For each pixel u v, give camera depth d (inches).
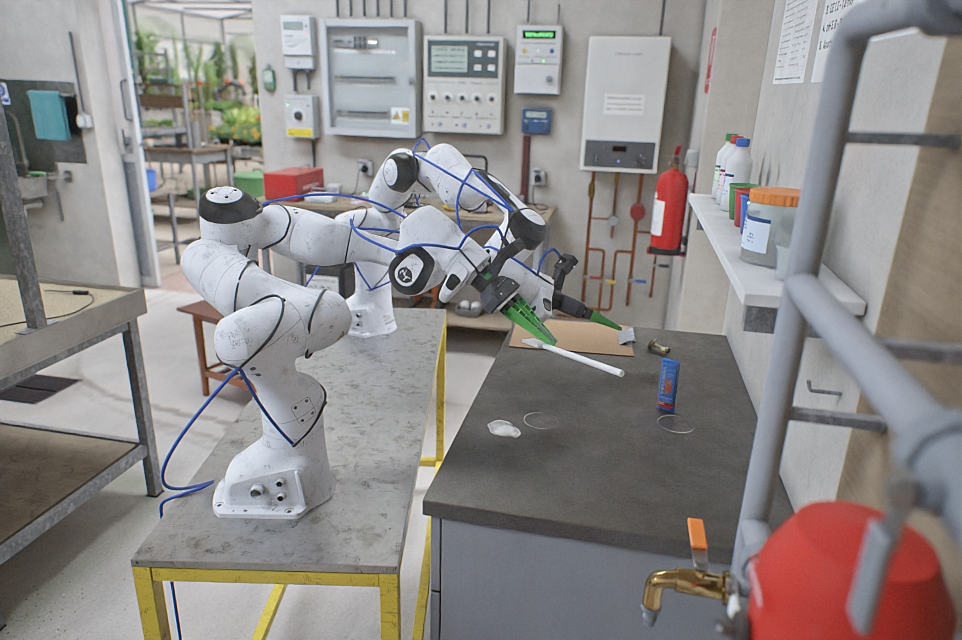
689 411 54.99
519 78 140.85
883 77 34.54
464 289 163.33
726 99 110.73
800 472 41.86
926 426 14.17
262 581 43.35
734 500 43.15
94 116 170.74
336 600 79.07
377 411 62.87
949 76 25.67
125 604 77.71
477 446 48.71
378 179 73.46
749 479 30.42
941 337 24.25
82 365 141.15
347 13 148.41
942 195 25.25
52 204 181.53
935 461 13.41
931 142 24.54
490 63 140.24
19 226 70.34
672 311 139.24
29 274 72.08
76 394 128.29
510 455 47.64
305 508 47.69
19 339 71.55
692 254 119.92
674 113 140.35
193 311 121.67
